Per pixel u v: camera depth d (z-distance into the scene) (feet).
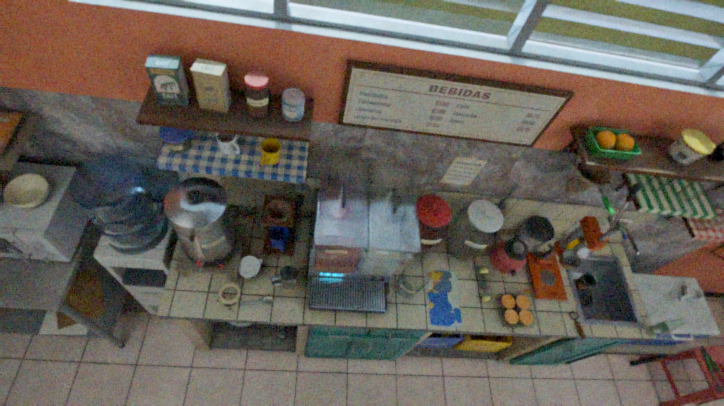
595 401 9.007
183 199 4.888
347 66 4.371
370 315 6.231
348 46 4.233
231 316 5.879
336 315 6.144
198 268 5.464
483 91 4.660
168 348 8.167
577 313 6.787
